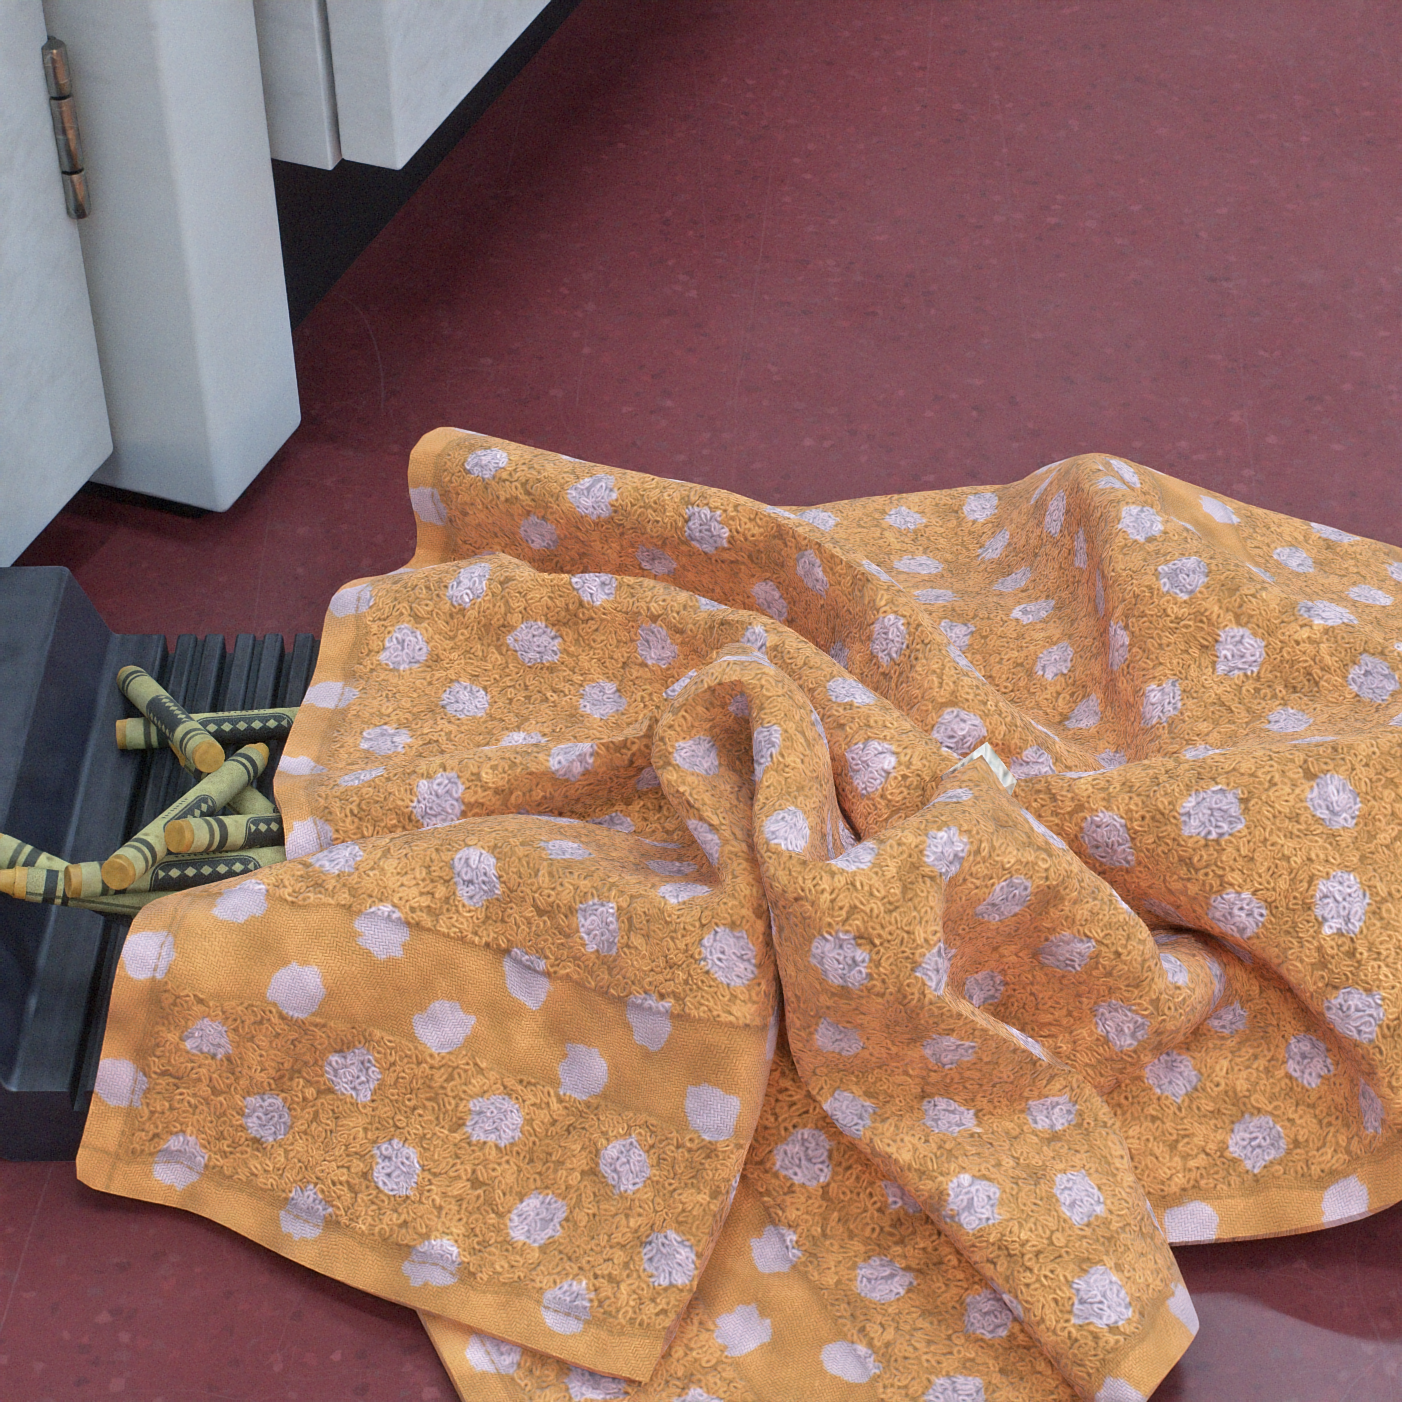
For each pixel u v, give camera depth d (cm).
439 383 106.5
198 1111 80.0
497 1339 77.0
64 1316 78.4
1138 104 118.4
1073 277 110.2
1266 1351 76.9
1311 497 101.0
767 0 124.5
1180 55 120.9
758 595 89.1
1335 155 115.6
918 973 73.9
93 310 96.3
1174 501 94.4
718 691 77.2
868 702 81.5
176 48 90.2
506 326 108.8
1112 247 111.5
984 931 76.4
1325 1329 77.3
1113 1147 76.9
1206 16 122.9
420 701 87.7
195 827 80.7
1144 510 87.2
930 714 82.6
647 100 119.3
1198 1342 77.1
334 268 110.4
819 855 75.8
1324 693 82.4
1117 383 105.7
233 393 97.9
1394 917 77.4
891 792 79.5
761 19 123.5
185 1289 78.9
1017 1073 76.1
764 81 120.1
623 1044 77.5
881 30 122.7
